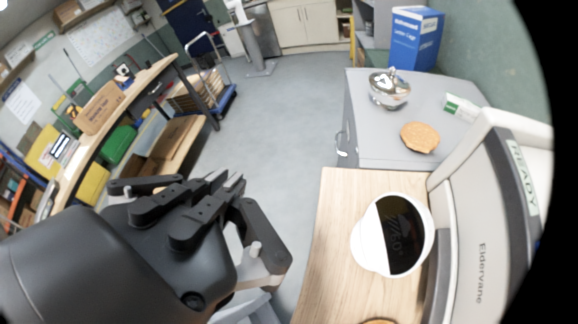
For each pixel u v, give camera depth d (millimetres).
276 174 1186
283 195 1075
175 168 1250
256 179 1215
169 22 2617
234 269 60
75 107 713
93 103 634
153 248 57
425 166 244
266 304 604
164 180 112
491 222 51
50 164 1168
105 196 1779
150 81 926
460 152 123
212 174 142
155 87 968
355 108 397
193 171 1472
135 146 2208
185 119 1591
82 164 567
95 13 1514
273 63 2216
